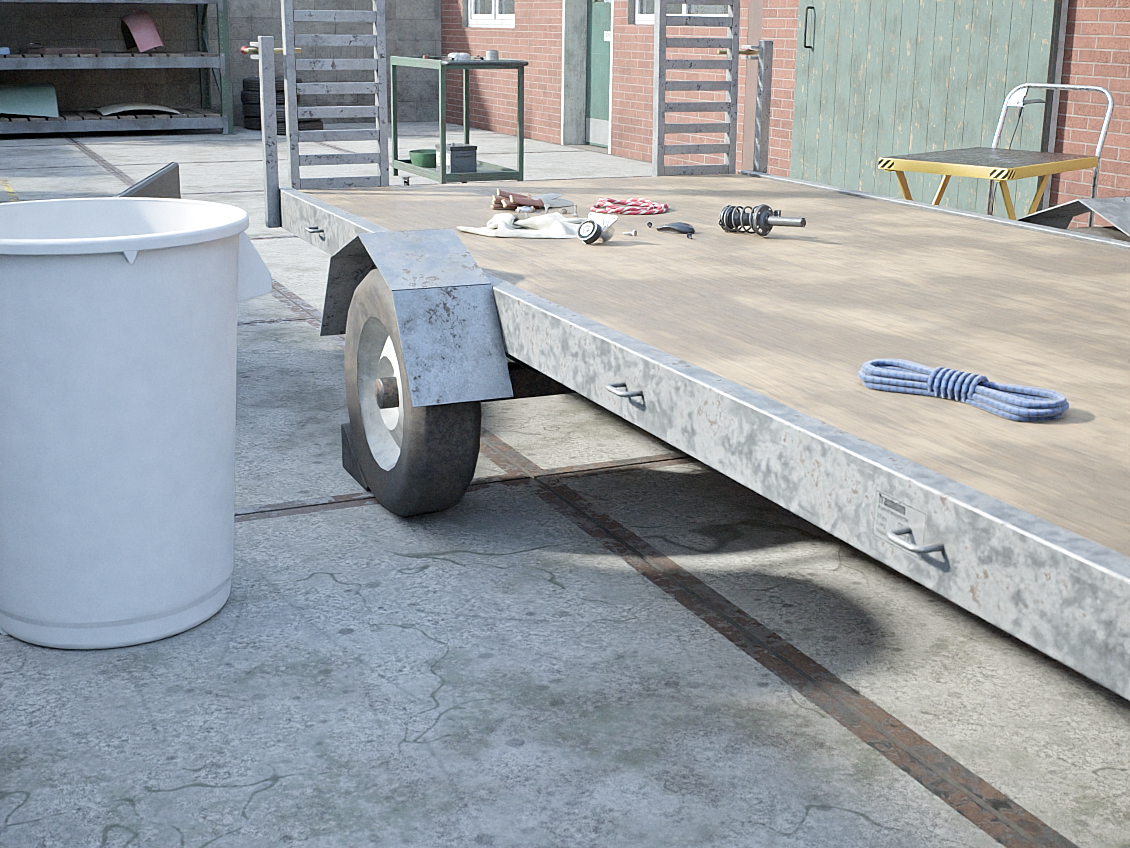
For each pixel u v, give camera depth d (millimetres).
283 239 6917
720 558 2854
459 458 2858
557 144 12528
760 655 2416
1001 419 1959
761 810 1936
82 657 2368
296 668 2343
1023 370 2243
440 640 2458
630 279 2991
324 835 1861
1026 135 7119
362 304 3050
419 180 9551
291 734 2125
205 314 2332
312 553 2851
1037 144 7055
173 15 13835
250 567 2772
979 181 7476
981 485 1674
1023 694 2282
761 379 2162
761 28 9414
